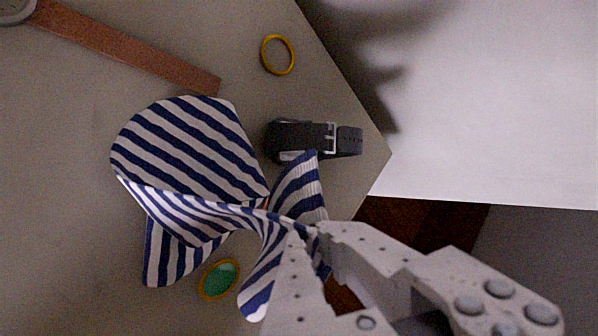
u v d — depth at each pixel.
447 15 0.291
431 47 0.319
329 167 0.347
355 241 0.136
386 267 0.118
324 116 0.343
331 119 0.348
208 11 0.275
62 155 0.220
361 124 0.372
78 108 0.225
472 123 0.354
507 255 1.535
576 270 1.343
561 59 0.268
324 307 0.106
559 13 0.247
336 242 0.137
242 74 0.292
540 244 1.487
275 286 0.118
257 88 0.300
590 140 0.301
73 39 0.220
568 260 1.383
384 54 0.352
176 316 0.261
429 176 0.449
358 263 0.130
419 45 0.324
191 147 0.263
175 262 0.253
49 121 0.217
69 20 0.219
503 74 0.301
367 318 0.092
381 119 0.422
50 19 0.214
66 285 0.222
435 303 0.093
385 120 0.419
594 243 1.372
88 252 0.229
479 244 1.647
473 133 0.362
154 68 0.248
